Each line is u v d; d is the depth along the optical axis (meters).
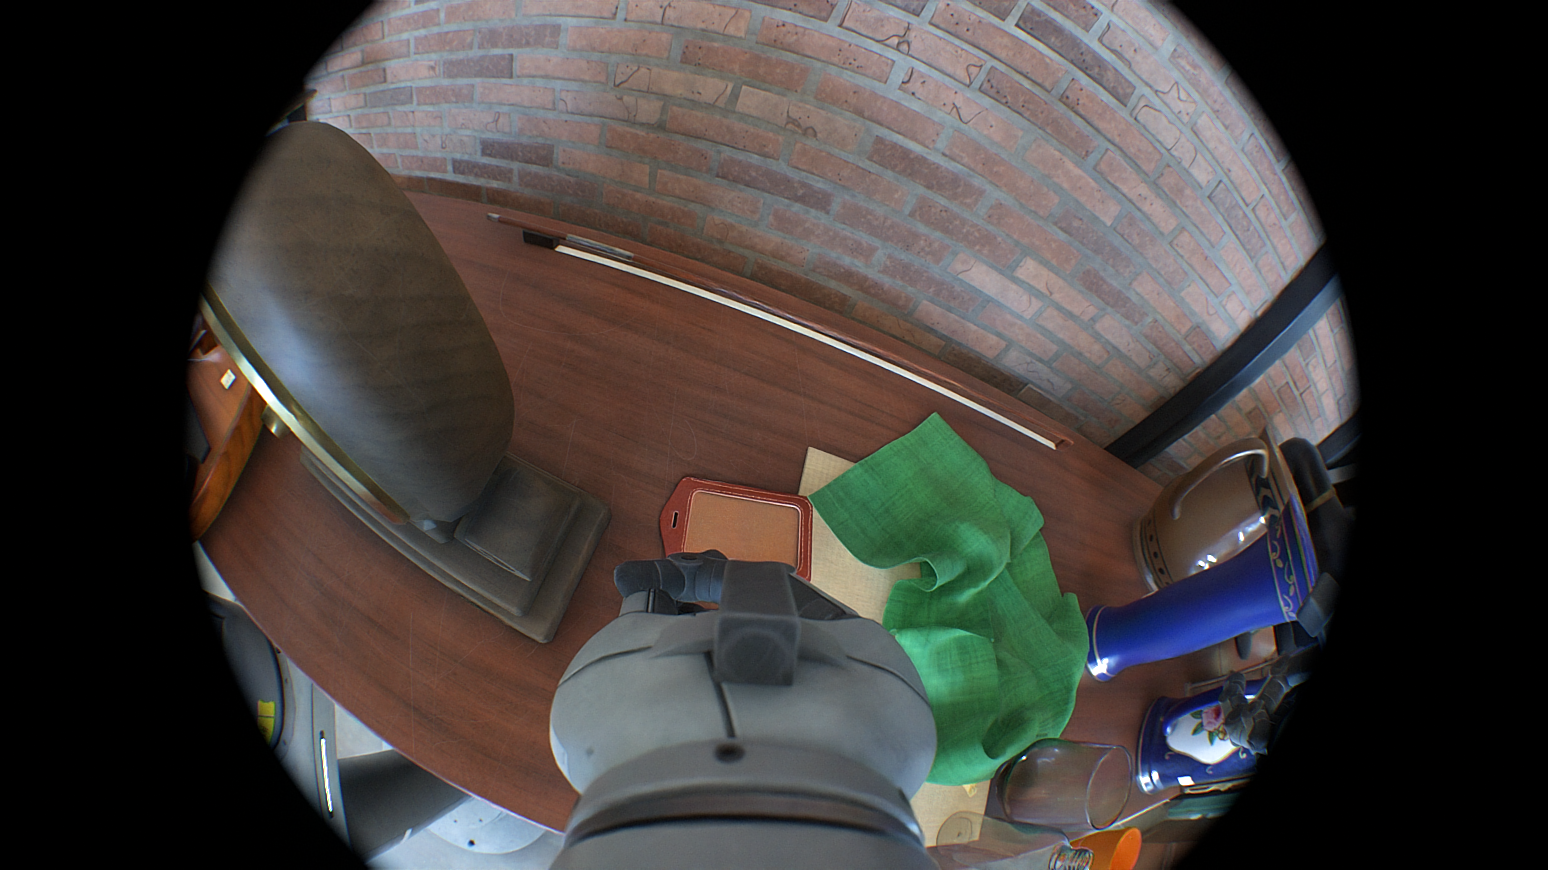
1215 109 0.175
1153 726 0.266
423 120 0.381
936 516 0.336
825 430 0.365
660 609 0.130
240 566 0.131
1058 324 0.488
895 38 0.275
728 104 0.373
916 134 0.357
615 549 0.262
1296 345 0.305
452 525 0.185
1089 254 0.396
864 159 0.398
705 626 0.082
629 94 0.371
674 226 0.520
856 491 0.335
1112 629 0.296
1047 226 0.391
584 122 0.404
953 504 0.350
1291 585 0.124
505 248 0.374
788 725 0.057
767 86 0.349
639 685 0.068
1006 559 0.301
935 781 0.210
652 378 0.341
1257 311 0.317
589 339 0.343
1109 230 0.360
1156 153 0.259
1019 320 0.507
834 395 0.389
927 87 0.311
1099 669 0.295
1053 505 0.407
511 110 0.386
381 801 0.261
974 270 0.468
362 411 0.079
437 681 0.177
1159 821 0.926
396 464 0.098
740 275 0.567
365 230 0.068
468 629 0.202
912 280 0.507
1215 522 0.298
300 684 0.170
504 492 0.175
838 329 0.442
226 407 0.140
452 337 0.102
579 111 0.388
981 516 0.337
